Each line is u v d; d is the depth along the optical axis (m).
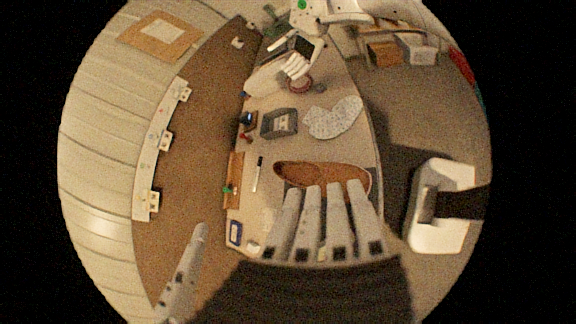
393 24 0.380
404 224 0.466
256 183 0.497
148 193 0.306
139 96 0.365
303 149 0.424
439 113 0.487
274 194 0.445
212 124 0.585
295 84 0.529
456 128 0.332
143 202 0.285
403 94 0.767
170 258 0.321
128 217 0.294
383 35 0.679
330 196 0.104
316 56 0.282
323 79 0.445
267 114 0.517
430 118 0.568
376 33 0.704
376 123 0.929
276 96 0.581
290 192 0.130
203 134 0.543
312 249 0.062
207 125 0.563
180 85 0.419
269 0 0.620
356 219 0.072
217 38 0.596
